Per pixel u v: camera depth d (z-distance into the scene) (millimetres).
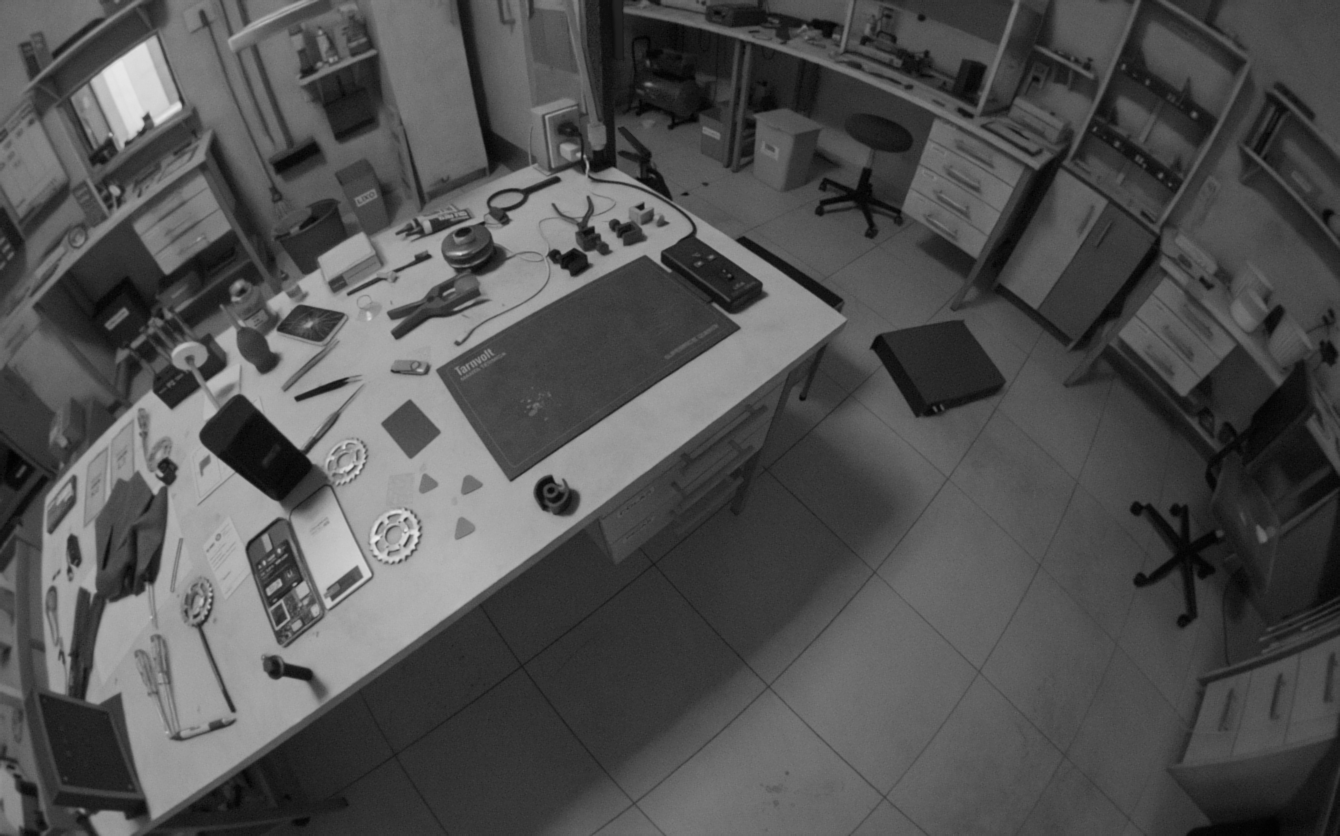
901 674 1105
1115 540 1312
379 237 798
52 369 973
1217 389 1401
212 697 333
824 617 1200
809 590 1243
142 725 278
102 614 338
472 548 480
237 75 1278
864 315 1866
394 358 625
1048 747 940
